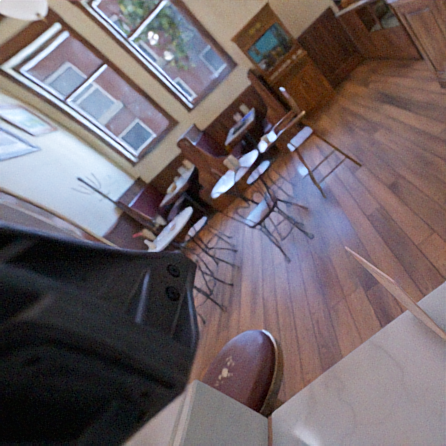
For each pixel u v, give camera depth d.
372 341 0.511
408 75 3.821
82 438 0.093
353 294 1.946
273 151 5.761
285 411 0.534
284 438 0.504
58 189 4.378
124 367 0.099
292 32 5.429
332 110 4.990
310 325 2.016
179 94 5.556
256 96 5.733
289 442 0.494
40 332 0.090
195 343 0.116
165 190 6.135
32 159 4.472
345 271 2.141
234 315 2.729
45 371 0.093
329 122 4.671
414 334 0.472
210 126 5.787
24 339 0.090
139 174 5.939
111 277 0.129
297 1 5.265
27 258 0.110
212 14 5.142
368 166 2.935
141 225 5.137
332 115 4.808
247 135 5.084
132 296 0.130
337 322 1.880
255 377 0.871
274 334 2.196
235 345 1.024
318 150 4.163
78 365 0.094
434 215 1.945
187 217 3.054
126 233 4.739
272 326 2.271
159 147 5.807
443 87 2.984
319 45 5.575
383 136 3.153
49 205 4.103
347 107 4.576
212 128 5.823
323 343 1.843
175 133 5.756
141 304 0.116
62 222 4.149
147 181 6.014
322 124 4.842
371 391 0.457
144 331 0.103
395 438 0.402
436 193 2.068
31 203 4.022
